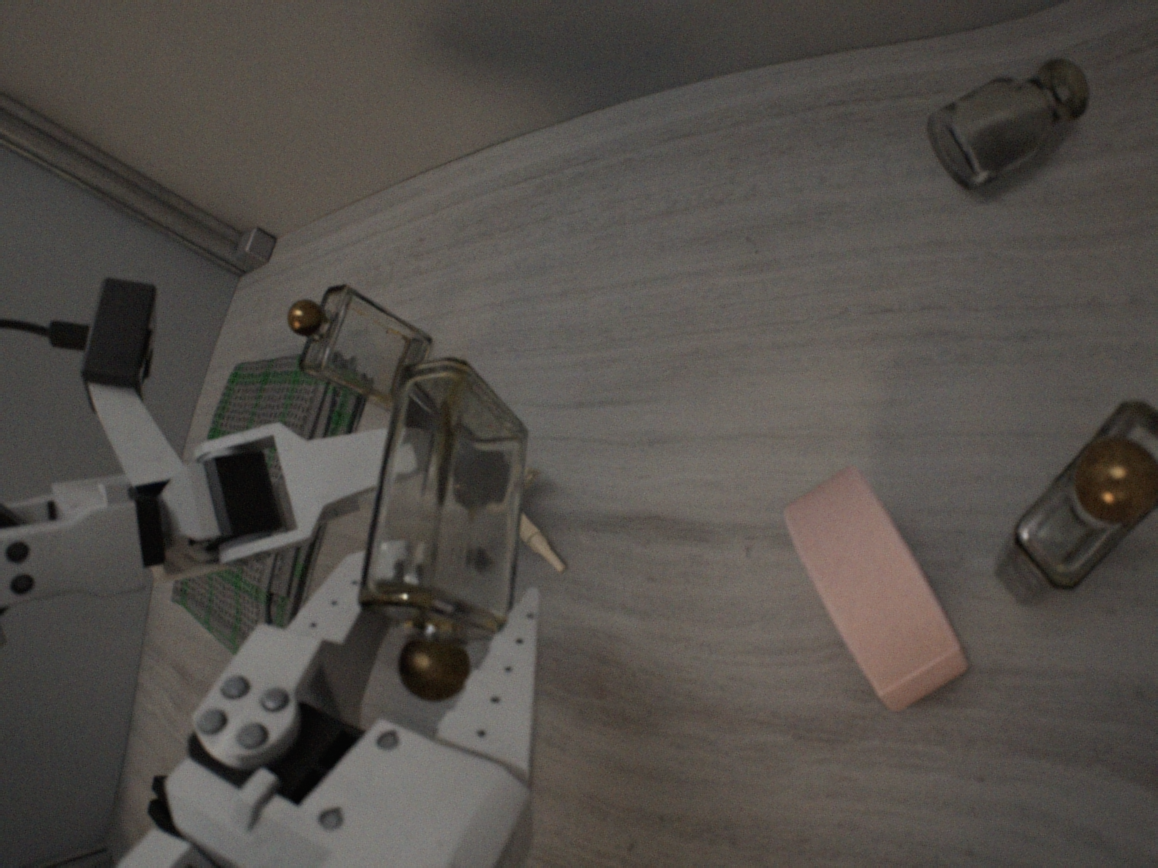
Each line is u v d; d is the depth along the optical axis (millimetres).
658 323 278
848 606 136
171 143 408
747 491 231
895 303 220
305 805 92
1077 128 193
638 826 206
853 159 249
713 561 229
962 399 196
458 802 97
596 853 210
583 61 315
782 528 219
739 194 277
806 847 173
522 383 310
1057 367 178
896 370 213
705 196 287
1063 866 134
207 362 545
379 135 397
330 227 490
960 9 224
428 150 409
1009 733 152
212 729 99
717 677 213
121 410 191
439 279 376
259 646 121
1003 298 196
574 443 281
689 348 265
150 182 457
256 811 91
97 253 444
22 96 361
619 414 273
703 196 288
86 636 425
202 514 186
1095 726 139
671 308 276
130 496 187
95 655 430
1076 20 206
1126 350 165
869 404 215
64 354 422
